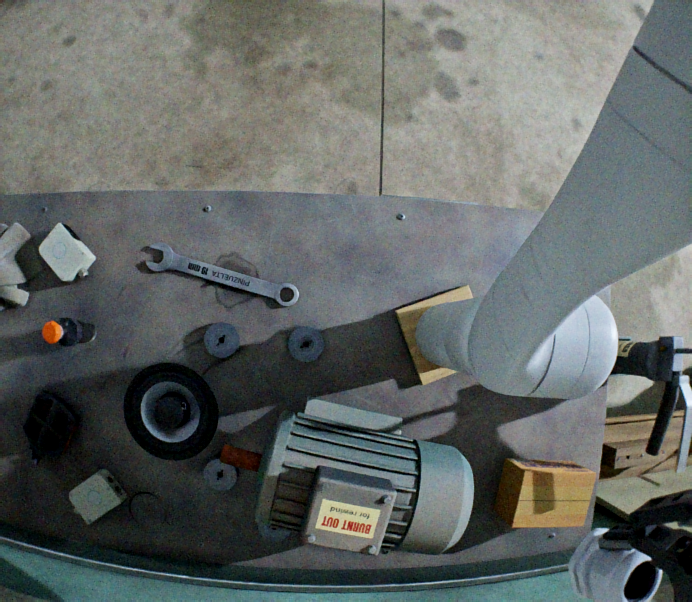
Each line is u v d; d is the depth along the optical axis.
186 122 1.515
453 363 0.459
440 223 0.632
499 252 0.636
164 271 0.597
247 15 1.562
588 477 0.554
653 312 1.612
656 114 0.147
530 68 1.640
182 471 0.580
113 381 0.581
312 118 1.551
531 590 0.530
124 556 0.545
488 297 0.319
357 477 0.427
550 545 0.613
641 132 0.157
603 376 0.288
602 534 0.266
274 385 0.599
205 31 1.544
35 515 0.553
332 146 1.549
